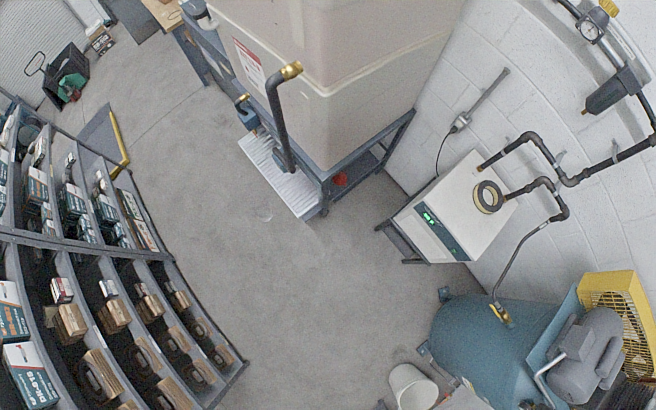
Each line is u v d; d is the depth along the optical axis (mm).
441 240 1000
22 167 825
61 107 2227
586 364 316
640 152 277
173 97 2173
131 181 1864
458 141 1068
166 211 1902
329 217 1897
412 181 1730
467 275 1795
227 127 2072
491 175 932
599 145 427
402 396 1474
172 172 1980
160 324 1271
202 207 1910
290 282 1790
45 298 656
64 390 325
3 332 212
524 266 1137
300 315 1736
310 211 1584
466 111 898
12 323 273
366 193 1939
